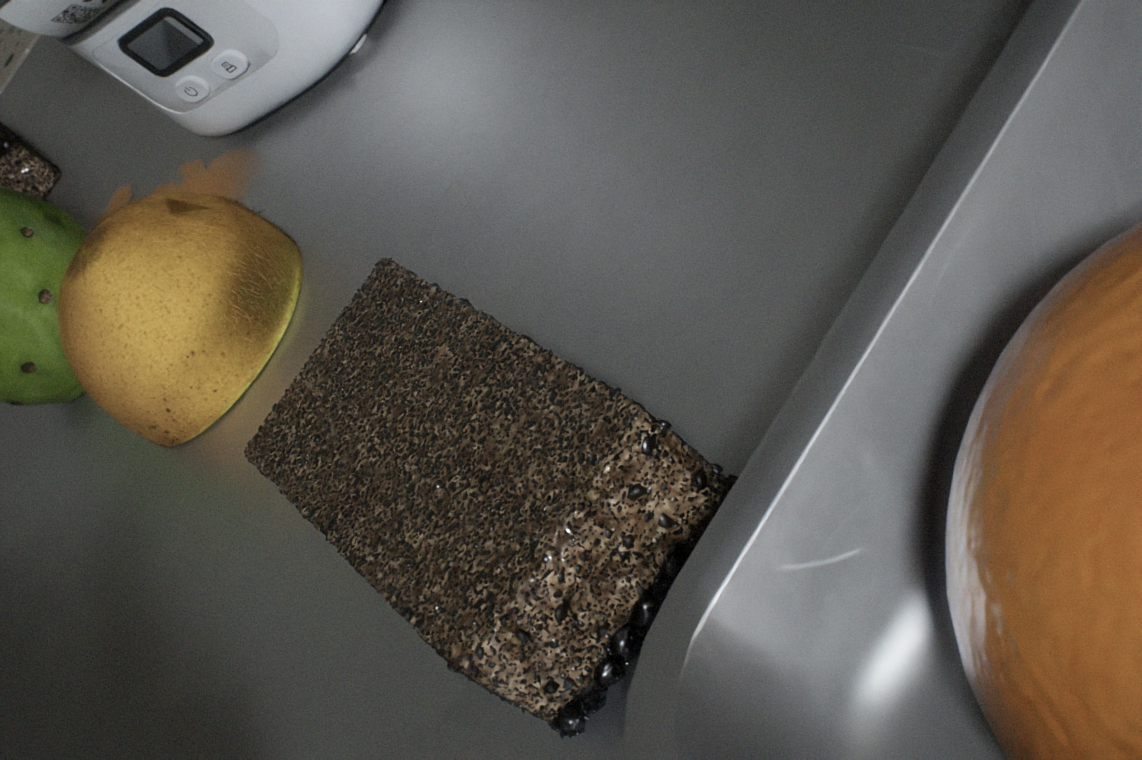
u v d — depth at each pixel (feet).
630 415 0.771
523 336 0.871
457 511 0.830
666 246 0.954
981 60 0.842
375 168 1.270
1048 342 0.538
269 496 1.133
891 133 0.863
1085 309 0.532
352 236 1.240
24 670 1.266
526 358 0.858
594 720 0.802
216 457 1.217
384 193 1.238
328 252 1.255
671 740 0.622
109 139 1.751
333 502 0.919
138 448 1.320
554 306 1.004
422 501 0.857
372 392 0.952
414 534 0.847
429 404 0.901
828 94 0.917
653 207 0.982
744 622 0.649
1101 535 0.490
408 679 0.922
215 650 1.083
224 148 1.509
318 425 0.976
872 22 0.922
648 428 0.771
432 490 0.856
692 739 0.626
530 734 0.829
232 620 1.086
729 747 0.634
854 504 0.659
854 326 0.663
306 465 0.961
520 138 1.135
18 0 1.313
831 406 0.651
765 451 0.664
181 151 1.583
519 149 1.129
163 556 1.199
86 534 1.308
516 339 0.874
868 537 0.664
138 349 1.214
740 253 0.902
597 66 1.110
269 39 1.369
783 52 0.967
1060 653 0.504
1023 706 0.527
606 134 1.060
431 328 0.941
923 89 0.863
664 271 0.943
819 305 0.836
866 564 0.665
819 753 0.657
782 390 0.824
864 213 0.847
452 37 1.289
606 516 0.772
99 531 1.294
